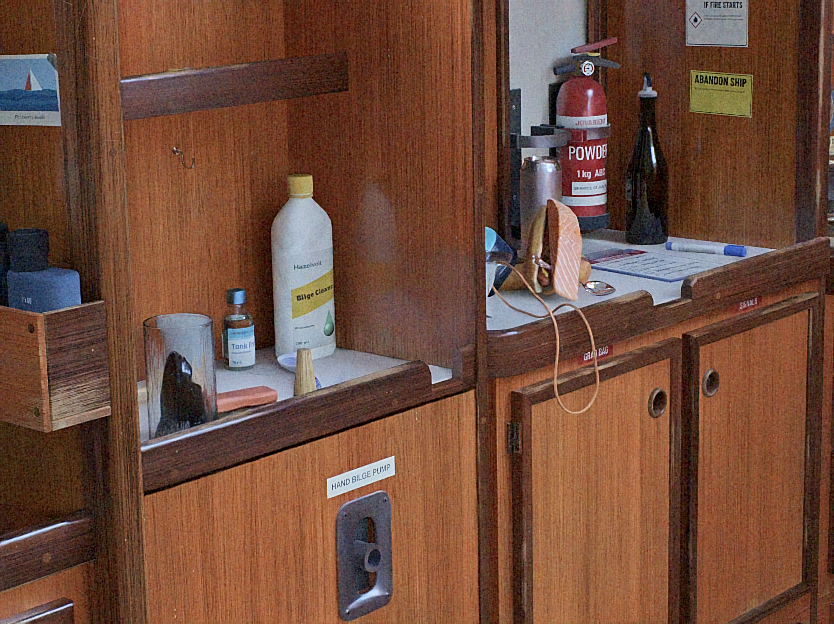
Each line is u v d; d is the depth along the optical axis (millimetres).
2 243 1938
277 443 2193
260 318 2614
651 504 2786
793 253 2992
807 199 3083
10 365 1907
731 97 3151
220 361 2559
